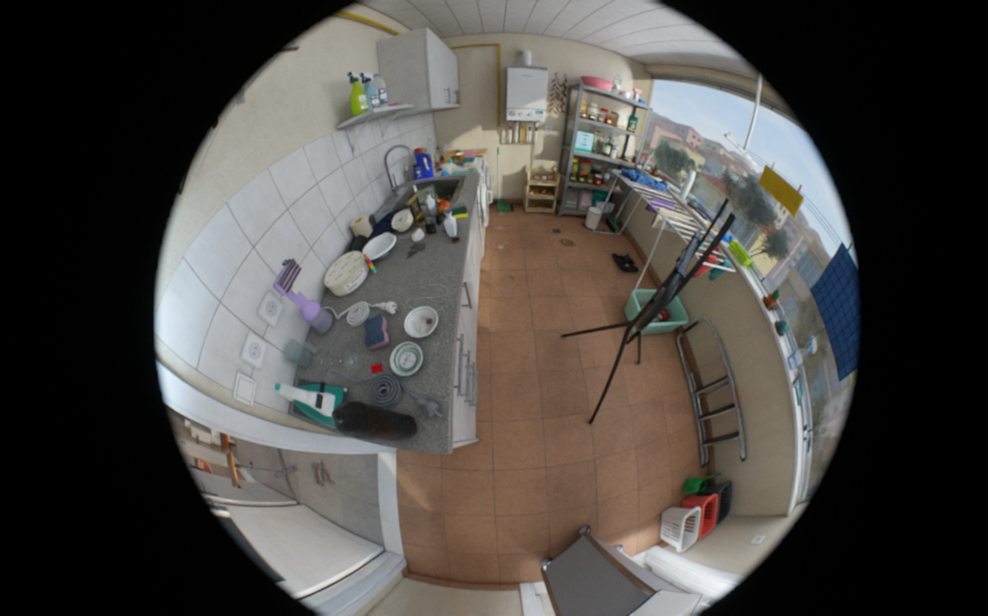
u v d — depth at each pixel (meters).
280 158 0.225
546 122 1.646
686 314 1.402
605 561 0.392
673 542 0.448
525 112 1.384
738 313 0.860
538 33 0.544
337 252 0.698
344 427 0.211
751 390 0.666
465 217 0.871
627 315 1.638
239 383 0.192
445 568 0.588
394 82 0.527
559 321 1.629
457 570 0.588
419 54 0.383
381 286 0.646
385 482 0.928
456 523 0.825
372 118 0.616
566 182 2.048
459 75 1.057
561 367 1.424
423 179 1.223
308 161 0.365
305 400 0.292
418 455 1.069
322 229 0.573
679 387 1.289
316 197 0.486
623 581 0.209
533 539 0.767
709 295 1.164
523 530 0.810
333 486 0.809
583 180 2.042
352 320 0.550
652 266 1.938
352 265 0.621
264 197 0.234
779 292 0.466
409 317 0.545
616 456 1.061
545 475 1.027
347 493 0.810
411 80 0.553
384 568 0.392
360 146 0.643
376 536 0.654
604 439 1.135
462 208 0.871
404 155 1.157
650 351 1.478
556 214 2.540
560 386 1.349
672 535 0.549
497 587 0.486
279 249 0.366
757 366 0.648
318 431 0.495
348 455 0.985
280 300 0.398
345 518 0.674
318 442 0.465
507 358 1.460
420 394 0.459
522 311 1.676
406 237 0.799
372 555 0.462
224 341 0.159
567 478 1.008
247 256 0.232
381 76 0.448
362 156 0.693
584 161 1.959
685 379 1.321
